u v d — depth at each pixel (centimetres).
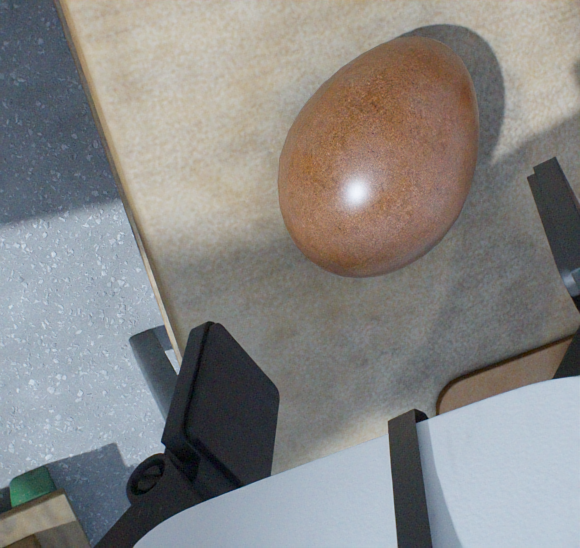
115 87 23.7
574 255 13.6
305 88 25.9
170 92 24.4
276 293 27.9
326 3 25.3
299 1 25.0
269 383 20.7
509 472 10.3
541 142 30.1
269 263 27.4
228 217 26.3
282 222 27.1
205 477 16.8
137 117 24.2
